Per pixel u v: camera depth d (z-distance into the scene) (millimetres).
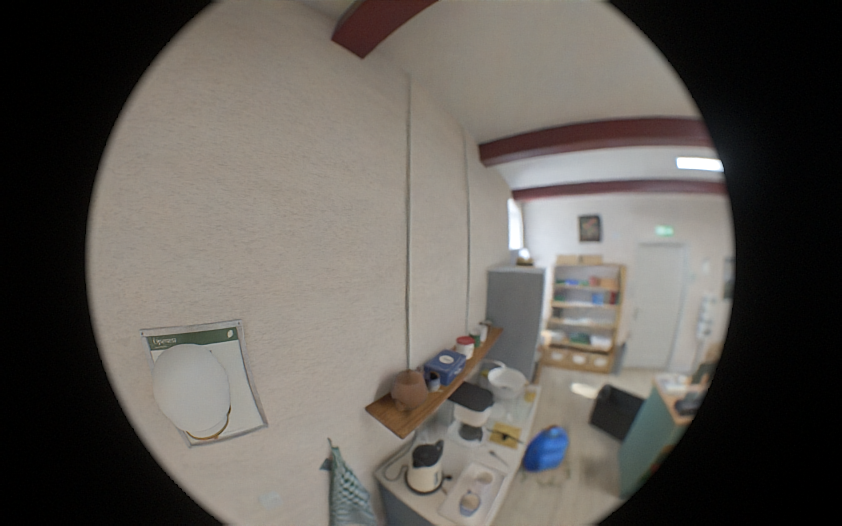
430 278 891
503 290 1408
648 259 1755
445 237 992
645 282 1786
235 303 324
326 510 379
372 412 563
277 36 285
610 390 1284
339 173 522
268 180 372
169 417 100
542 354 1918
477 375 1267
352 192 561
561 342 2415
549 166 1619
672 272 1441
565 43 390
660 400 506
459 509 366
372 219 626
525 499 673
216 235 293
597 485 507
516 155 1257
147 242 175
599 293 2206
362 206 593
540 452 914
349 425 533
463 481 517
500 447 680
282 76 341
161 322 192
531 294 1262
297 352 430
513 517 550
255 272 362
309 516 318
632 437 614
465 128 1223
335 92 476
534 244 3016
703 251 964
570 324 2560
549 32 370
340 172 524
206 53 165
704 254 950
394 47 580
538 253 2971
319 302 487
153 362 158
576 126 900
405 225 752
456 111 1042
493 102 912
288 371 405
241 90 273
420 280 832
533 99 812
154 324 179
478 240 1369
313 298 474
